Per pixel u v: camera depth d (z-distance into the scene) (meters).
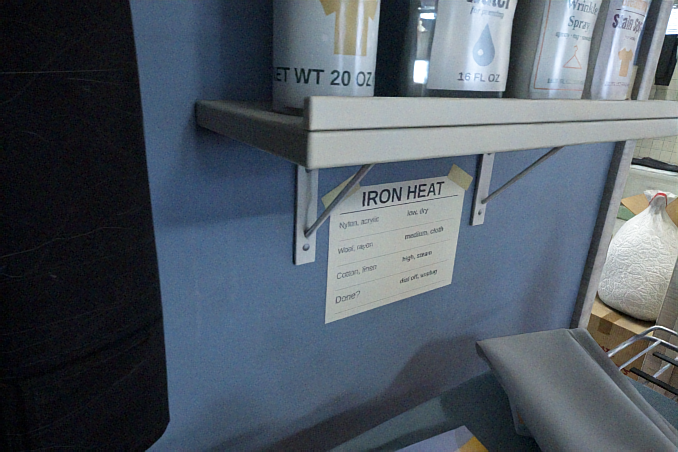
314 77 0.264
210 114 0.320
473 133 0.282
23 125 0.128
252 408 0.470
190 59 0.334
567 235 0.752
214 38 0.339
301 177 0.413
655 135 0.434
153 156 0.340
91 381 0.168
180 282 0.382
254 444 0.487
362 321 0.527
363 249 0.492
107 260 0.163
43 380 0.152
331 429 0.553
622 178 0.771
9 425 0.152
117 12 0.152
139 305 0.183
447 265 0.587
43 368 0.151
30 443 0.156
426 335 0.608
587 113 0.351
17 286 0.138
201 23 0.331
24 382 0.149
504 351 0.509
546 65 0.386
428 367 0.634
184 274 0.382
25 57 0.125
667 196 1.794
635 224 1.858
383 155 0.245
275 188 0.408
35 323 0.145
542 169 0.649
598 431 0.390
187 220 0.370
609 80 0.460
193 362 0.413
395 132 0.245
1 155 0.125
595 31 0.446
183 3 0.320
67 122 0.141
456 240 0.582
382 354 0.566
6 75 0.121
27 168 0.131
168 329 0.389
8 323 0.140
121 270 0.170
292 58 0.265
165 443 0.422
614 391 0.423
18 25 0.121
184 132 0.347
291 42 0.263
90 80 0.145
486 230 0.615
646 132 0.421
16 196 0.131
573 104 0.336
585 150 0.703
